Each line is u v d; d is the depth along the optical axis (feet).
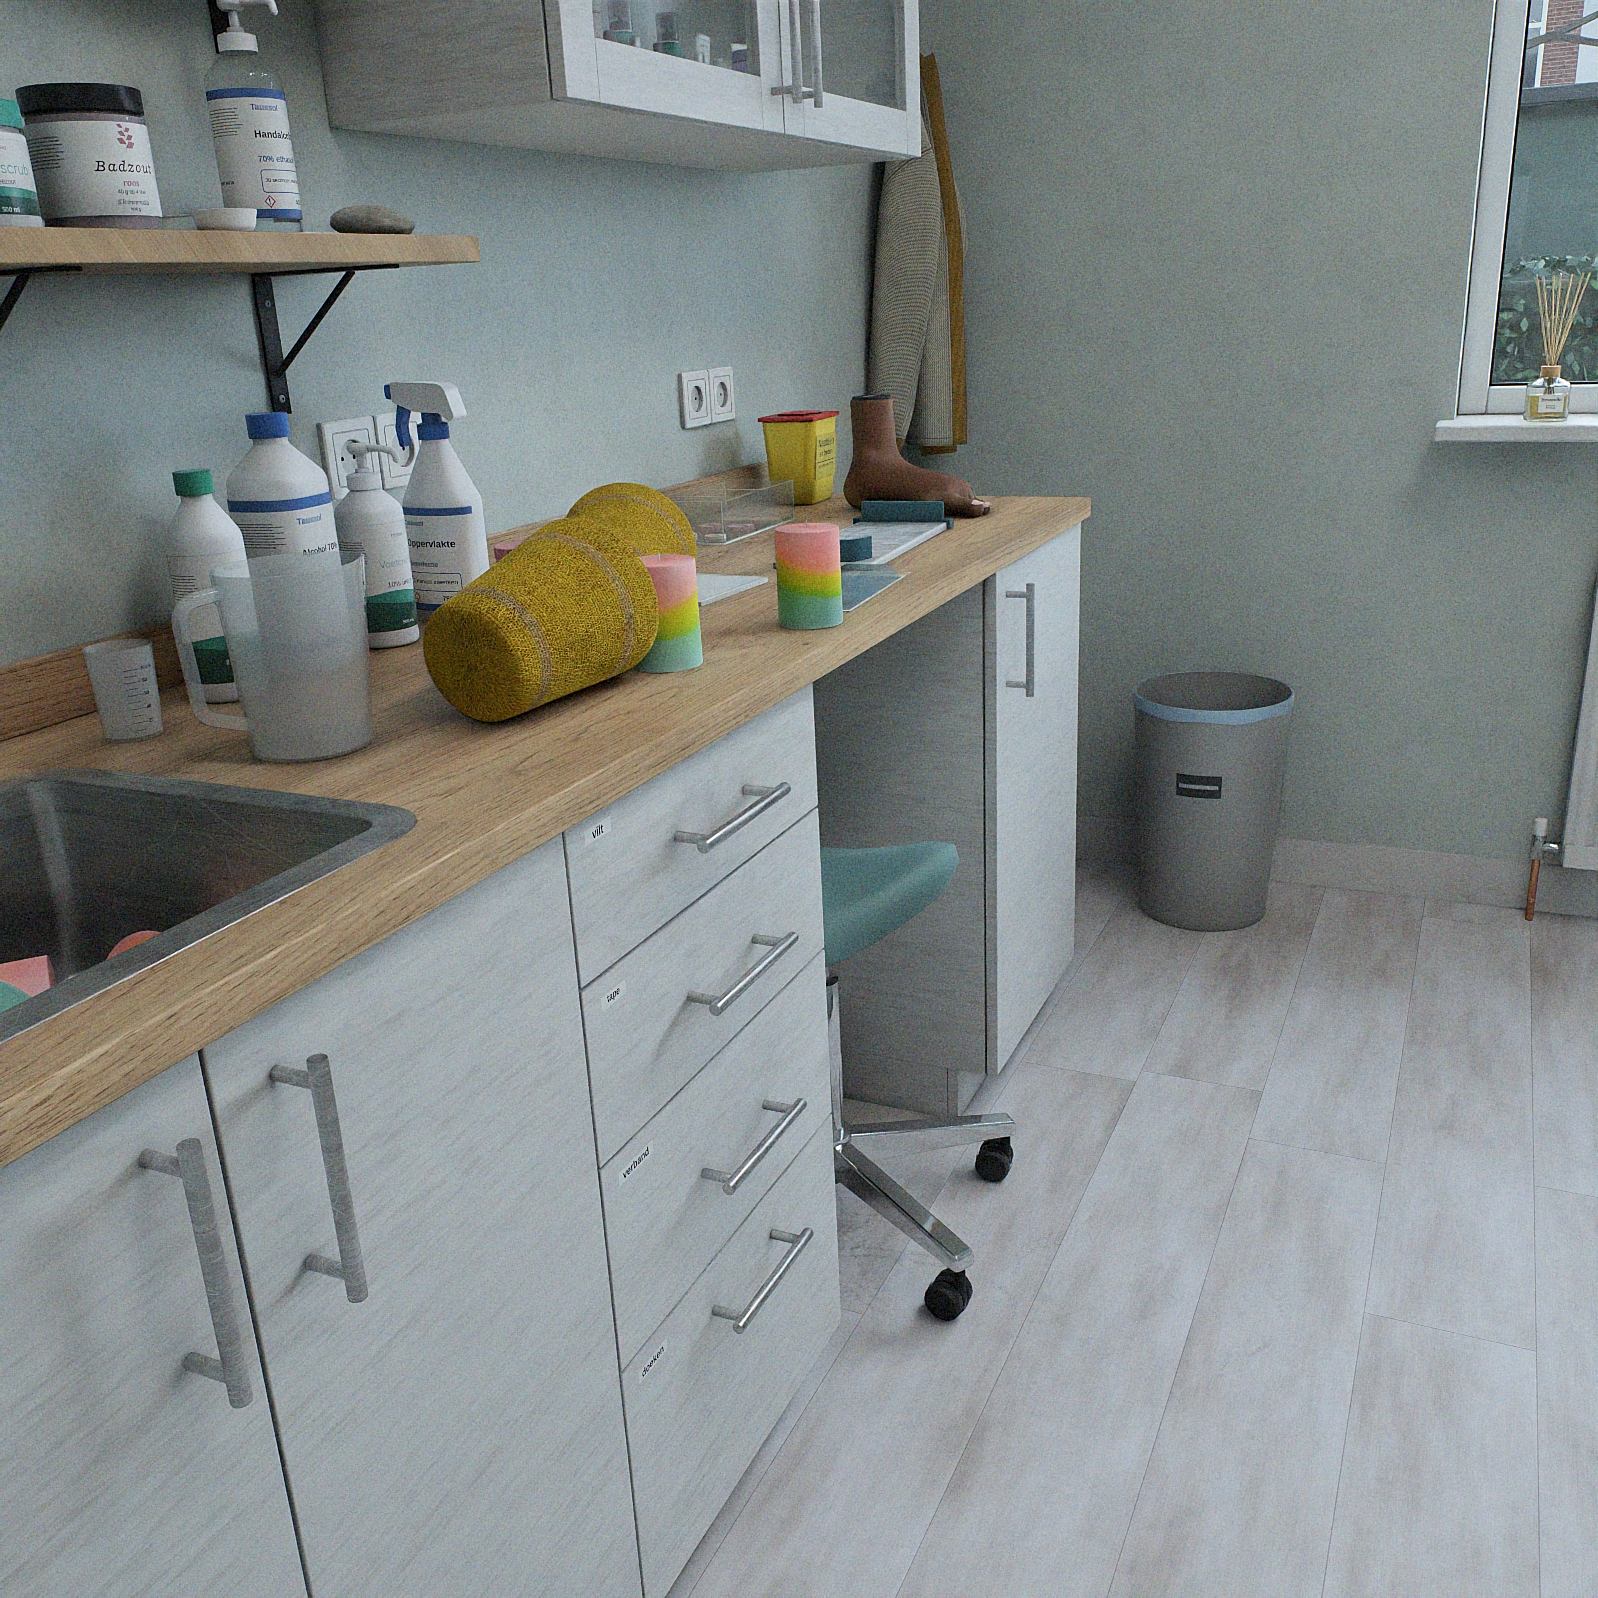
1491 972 8.759
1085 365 9.711
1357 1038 8.088
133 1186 2.468
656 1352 4.250
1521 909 9.586
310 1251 2.879
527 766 3.642
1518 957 8.930
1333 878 10.045
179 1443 2.617
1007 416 10.037
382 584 4.925
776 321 8.371
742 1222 4.726
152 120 4.462
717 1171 4.390
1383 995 8.549
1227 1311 6.014
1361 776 9.789
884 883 5.872
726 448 7.976
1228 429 9.457
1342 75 8.574
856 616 5.136
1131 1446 5.344
